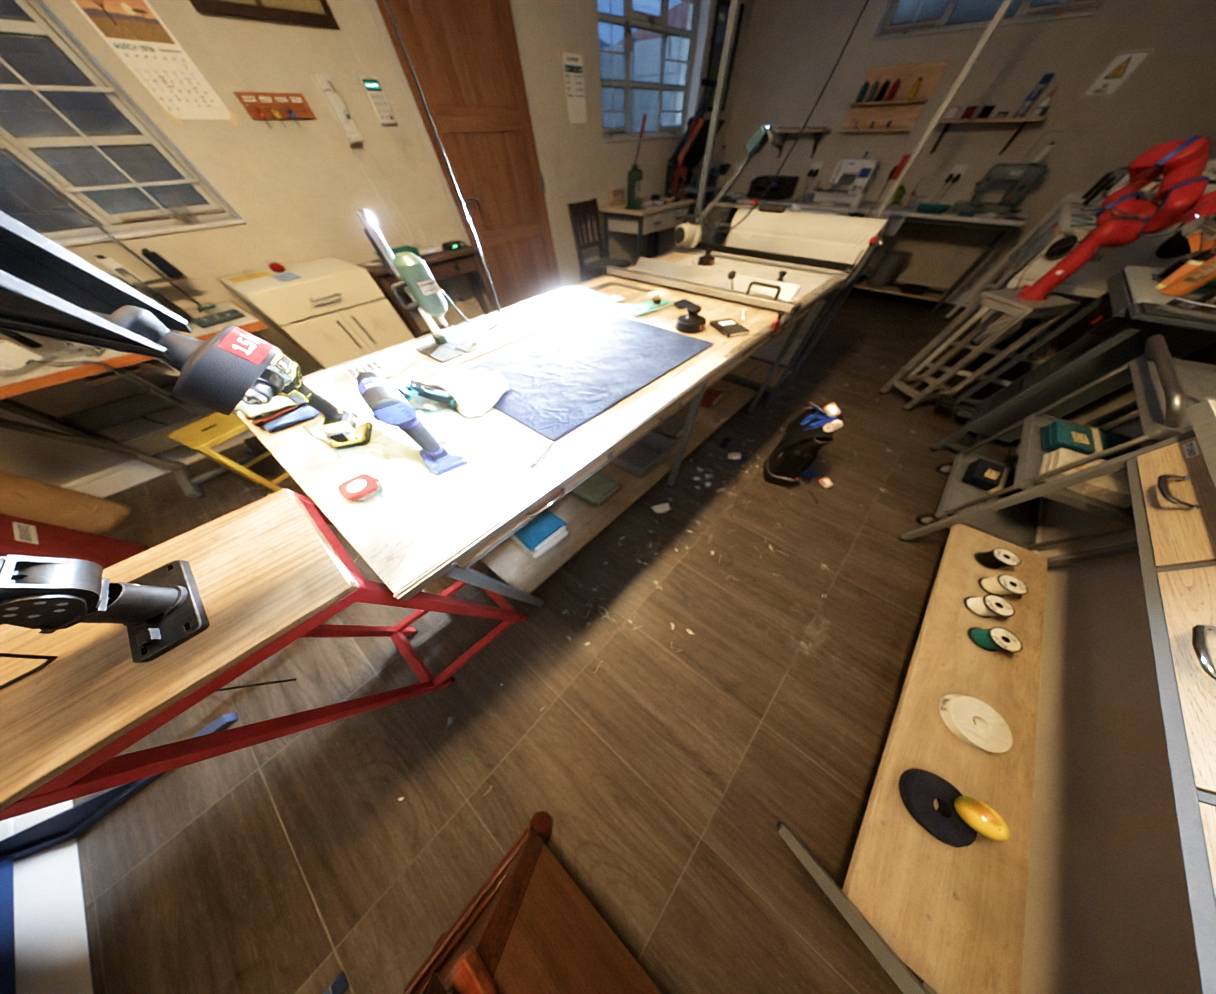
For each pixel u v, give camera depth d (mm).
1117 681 783
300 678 1089
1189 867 353
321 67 1338
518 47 1731
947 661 885
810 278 1259
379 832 847
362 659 1125
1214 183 1480
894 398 2118
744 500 1569
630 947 721
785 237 1498
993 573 1053
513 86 1816
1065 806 708
